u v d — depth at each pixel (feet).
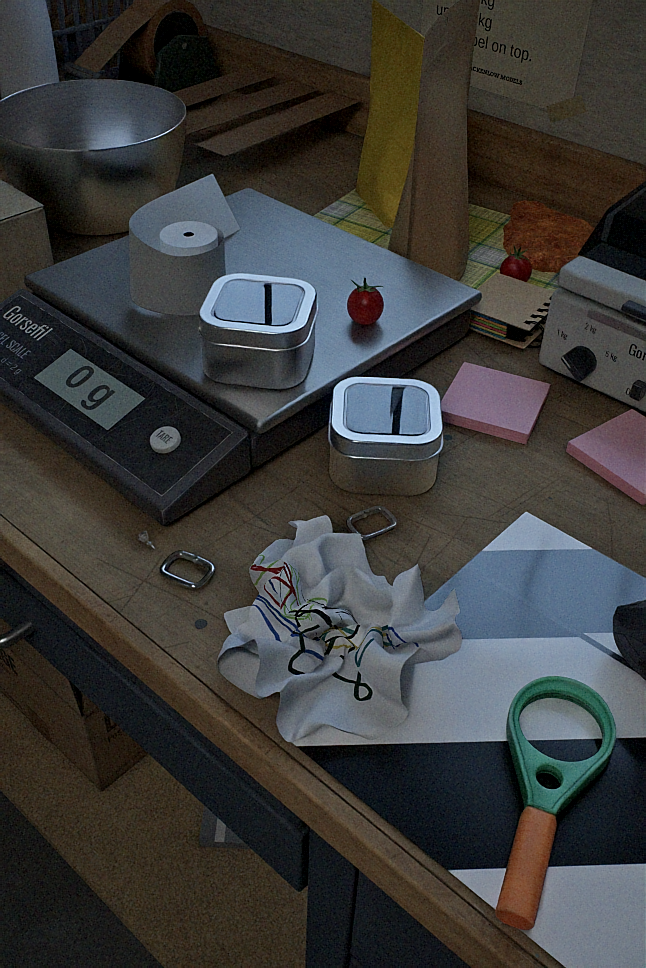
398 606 1.831
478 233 3.327
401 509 2.245
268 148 3.868
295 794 1.712
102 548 2.122
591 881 1.563
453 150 2.804
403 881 1.578
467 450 2.419
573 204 3.457
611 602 2.030
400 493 2.266
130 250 2.541
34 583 2.152
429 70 2.591
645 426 2.459
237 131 3.588
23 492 2.256
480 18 3.418
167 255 2.421
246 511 2.226
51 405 2.373
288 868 2.199
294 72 4.065
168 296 2.505
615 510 2.262
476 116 3.565
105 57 3.827
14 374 2.466
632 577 2.087
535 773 1.672
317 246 2.872
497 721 1.794
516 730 1.738
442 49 2.669
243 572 2.078
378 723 1.757
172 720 2.280
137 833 4.157
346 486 2.266
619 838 1.621
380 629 1.870
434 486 2.311
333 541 2.037
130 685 2.355
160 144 3.060
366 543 2.156
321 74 3.969
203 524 2.189
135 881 3.995
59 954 4.300
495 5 3.355
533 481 2.334
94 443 2.269
